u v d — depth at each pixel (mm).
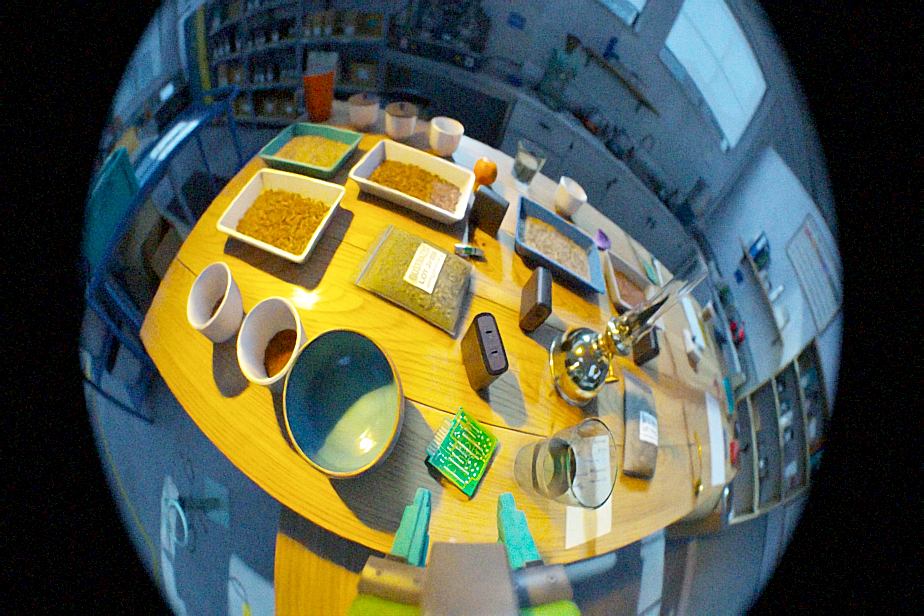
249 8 670
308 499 171
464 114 1995
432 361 292
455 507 217
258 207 298
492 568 55
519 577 65
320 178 384
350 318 284
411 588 59
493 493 234
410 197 370
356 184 401
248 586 339
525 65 1496
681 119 1240
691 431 371
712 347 658
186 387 146
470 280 370
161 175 365
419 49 1207
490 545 66
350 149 396
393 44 1540
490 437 258
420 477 223
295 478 176
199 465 502
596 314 430
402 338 294
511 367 320
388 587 57
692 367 498
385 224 374
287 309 207
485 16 1115
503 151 1654
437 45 1177
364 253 335
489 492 234
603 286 425
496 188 525
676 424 365
